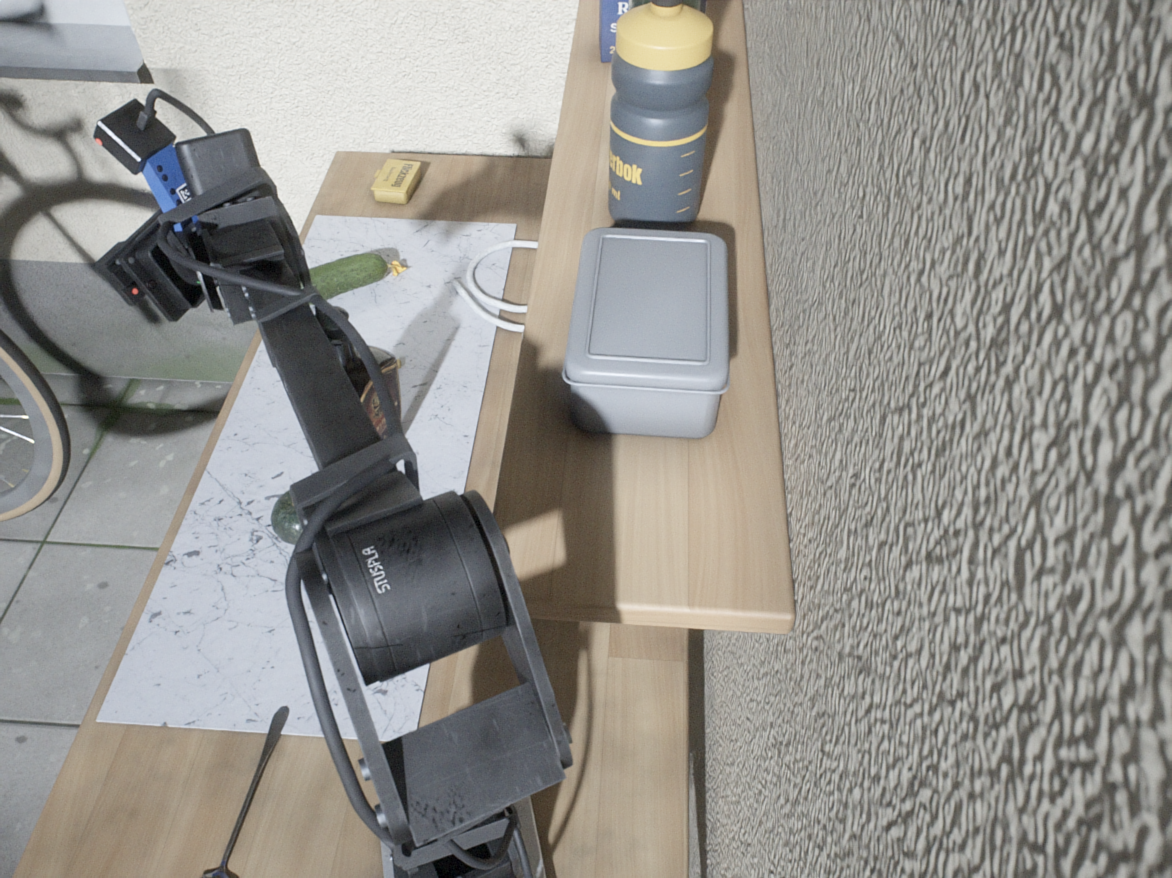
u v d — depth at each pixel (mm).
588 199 823
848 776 416
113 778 942
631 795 931
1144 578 189
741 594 559
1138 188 200
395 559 404
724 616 553
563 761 432
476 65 1774
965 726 281
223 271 634
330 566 401
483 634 423
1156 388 189
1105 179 214
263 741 967
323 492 450
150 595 1077
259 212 756
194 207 736
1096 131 220
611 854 894
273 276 671
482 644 1040
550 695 426
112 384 2419
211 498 1168
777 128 751
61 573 2043
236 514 1152
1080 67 230
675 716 985
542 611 562
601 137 888
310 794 931
